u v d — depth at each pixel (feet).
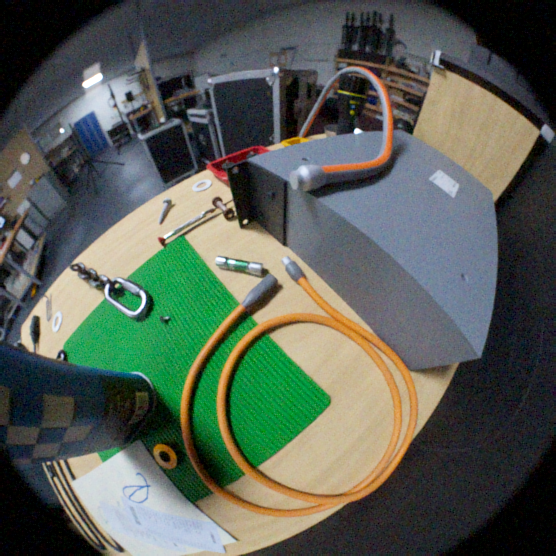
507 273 0.420
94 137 10.680
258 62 8.104
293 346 0.531
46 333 0.503
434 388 0.424
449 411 0.322
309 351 0.522
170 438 0.376
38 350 0.445
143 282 0.637
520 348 0.196
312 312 0.581
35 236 5.585
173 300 0.599
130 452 0.324
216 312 0.578
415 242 0.351
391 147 0.517
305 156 0.536
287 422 0.418
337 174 0.400
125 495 0.216
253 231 0.751
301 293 0.613
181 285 0.627
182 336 0.538
